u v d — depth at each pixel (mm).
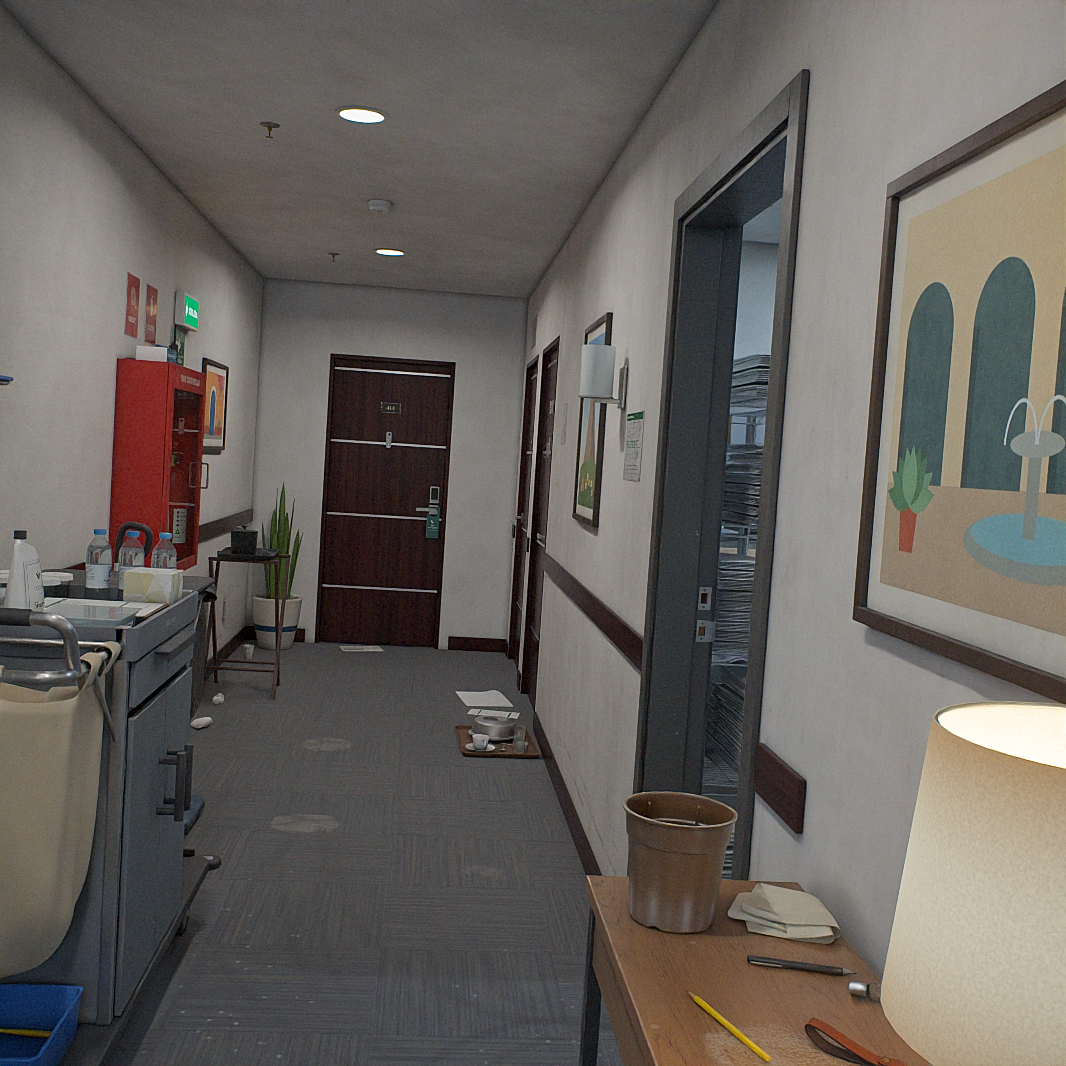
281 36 3340
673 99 3392
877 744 1615
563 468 5616
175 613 2795
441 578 8530
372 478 8480
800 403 2046
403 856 4146
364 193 5333
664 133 3501
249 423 8060
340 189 5283
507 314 8464
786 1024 1365
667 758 3193
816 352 1976
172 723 2847
